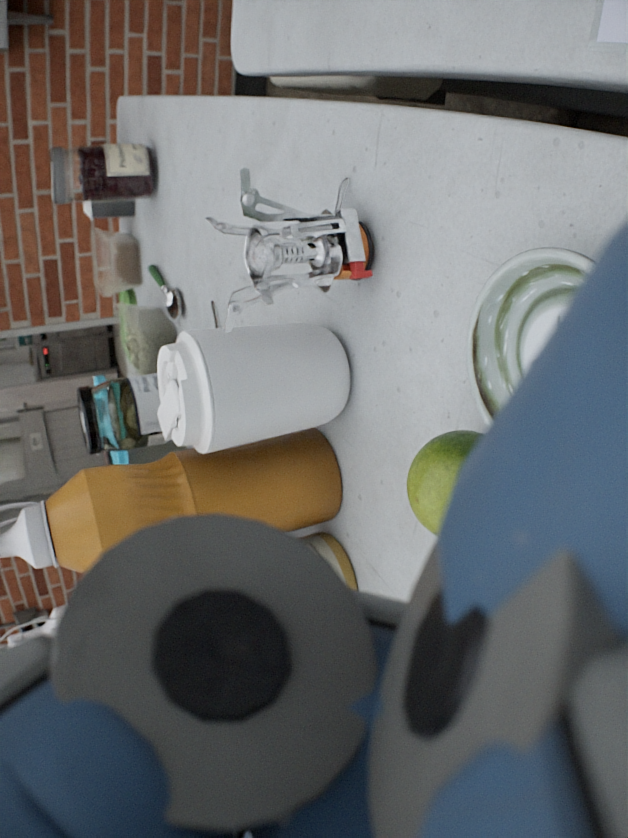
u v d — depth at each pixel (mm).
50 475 2832
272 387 376
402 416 369
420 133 304
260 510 425
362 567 450
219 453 432
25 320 2048
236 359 368
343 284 406
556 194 234
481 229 279
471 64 260
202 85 1930
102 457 3043
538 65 225
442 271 311
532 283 242
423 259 323
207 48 1870
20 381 5822
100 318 2186
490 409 269
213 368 359
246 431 381
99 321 2189
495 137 257
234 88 1988
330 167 393
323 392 397
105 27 1689
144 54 1790
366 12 322
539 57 224
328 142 389
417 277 331
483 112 1156
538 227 247
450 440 271
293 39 404
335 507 460
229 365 364
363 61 335
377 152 342
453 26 263
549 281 235
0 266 1911
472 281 292
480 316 262
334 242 345
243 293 361
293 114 426
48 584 2671
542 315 245
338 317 420
